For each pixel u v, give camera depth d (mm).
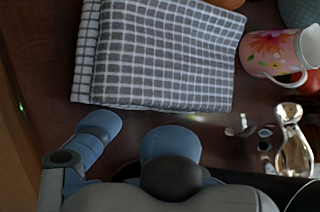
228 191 125
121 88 324
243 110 532
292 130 486
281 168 542
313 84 570
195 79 382
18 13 333
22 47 336
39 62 347
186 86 372
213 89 402
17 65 334
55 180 181
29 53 340
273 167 462
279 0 596
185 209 122
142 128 421
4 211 774
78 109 372
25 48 338
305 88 575
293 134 496
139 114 418
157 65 346
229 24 405
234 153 518
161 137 149
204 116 482
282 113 419
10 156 563
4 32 327
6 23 326
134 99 329
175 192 127
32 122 345
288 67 496
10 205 703
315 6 552
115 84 323
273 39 493
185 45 370
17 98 347
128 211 117
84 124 237
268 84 573
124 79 325
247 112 538
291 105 417
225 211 117
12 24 330
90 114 247
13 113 459
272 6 591
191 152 148
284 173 537
